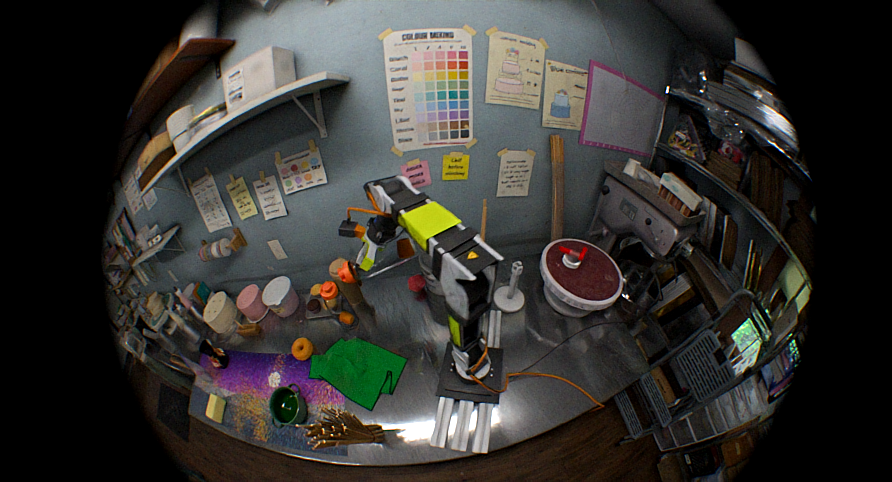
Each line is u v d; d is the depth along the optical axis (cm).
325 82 36.7
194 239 57.1
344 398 54.0
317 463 79.4
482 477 86.4
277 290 72.6
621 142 81.8
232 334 62.0
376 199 43.1
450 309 37.3
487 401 52.8
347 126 58.8
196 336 51.3
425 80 55.0
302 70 40.6
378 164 70.8
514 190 90.3
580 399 53.3
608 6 34.1
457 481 84.5
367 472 83.5
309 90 41.0
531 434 47.1
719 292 58.8
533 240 113.9
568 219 109.6
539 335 73.3
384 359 66.4
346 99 52.7
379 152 68.1
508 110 67.1
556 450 95.4
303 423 44.0
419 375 63.0
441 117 64.9
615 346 65.9
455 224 34.6
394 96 56.5
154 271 46.9
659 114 71.2
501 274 96.7
